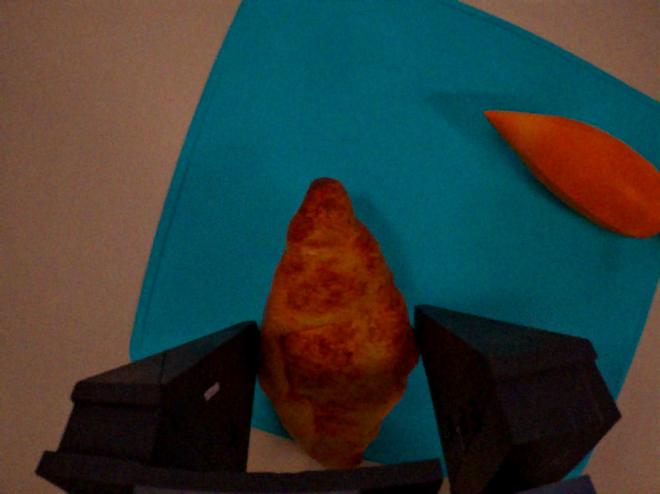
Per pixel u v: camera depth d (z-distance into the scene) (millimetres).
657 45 177
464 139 180
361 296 135
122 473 60
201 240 183
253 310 185
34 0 178
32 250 186
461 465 99
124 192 184
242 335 144
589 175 141
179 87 181
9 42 179
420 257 183
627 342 185
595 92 177
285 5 176
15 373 191
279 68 178
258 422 188
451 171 181
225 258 184
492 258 183
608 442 191
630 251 182
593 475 192
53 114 182
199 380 97
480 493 80
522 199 181
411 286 184
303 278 135
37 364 190
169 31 179
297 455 191
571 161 141
